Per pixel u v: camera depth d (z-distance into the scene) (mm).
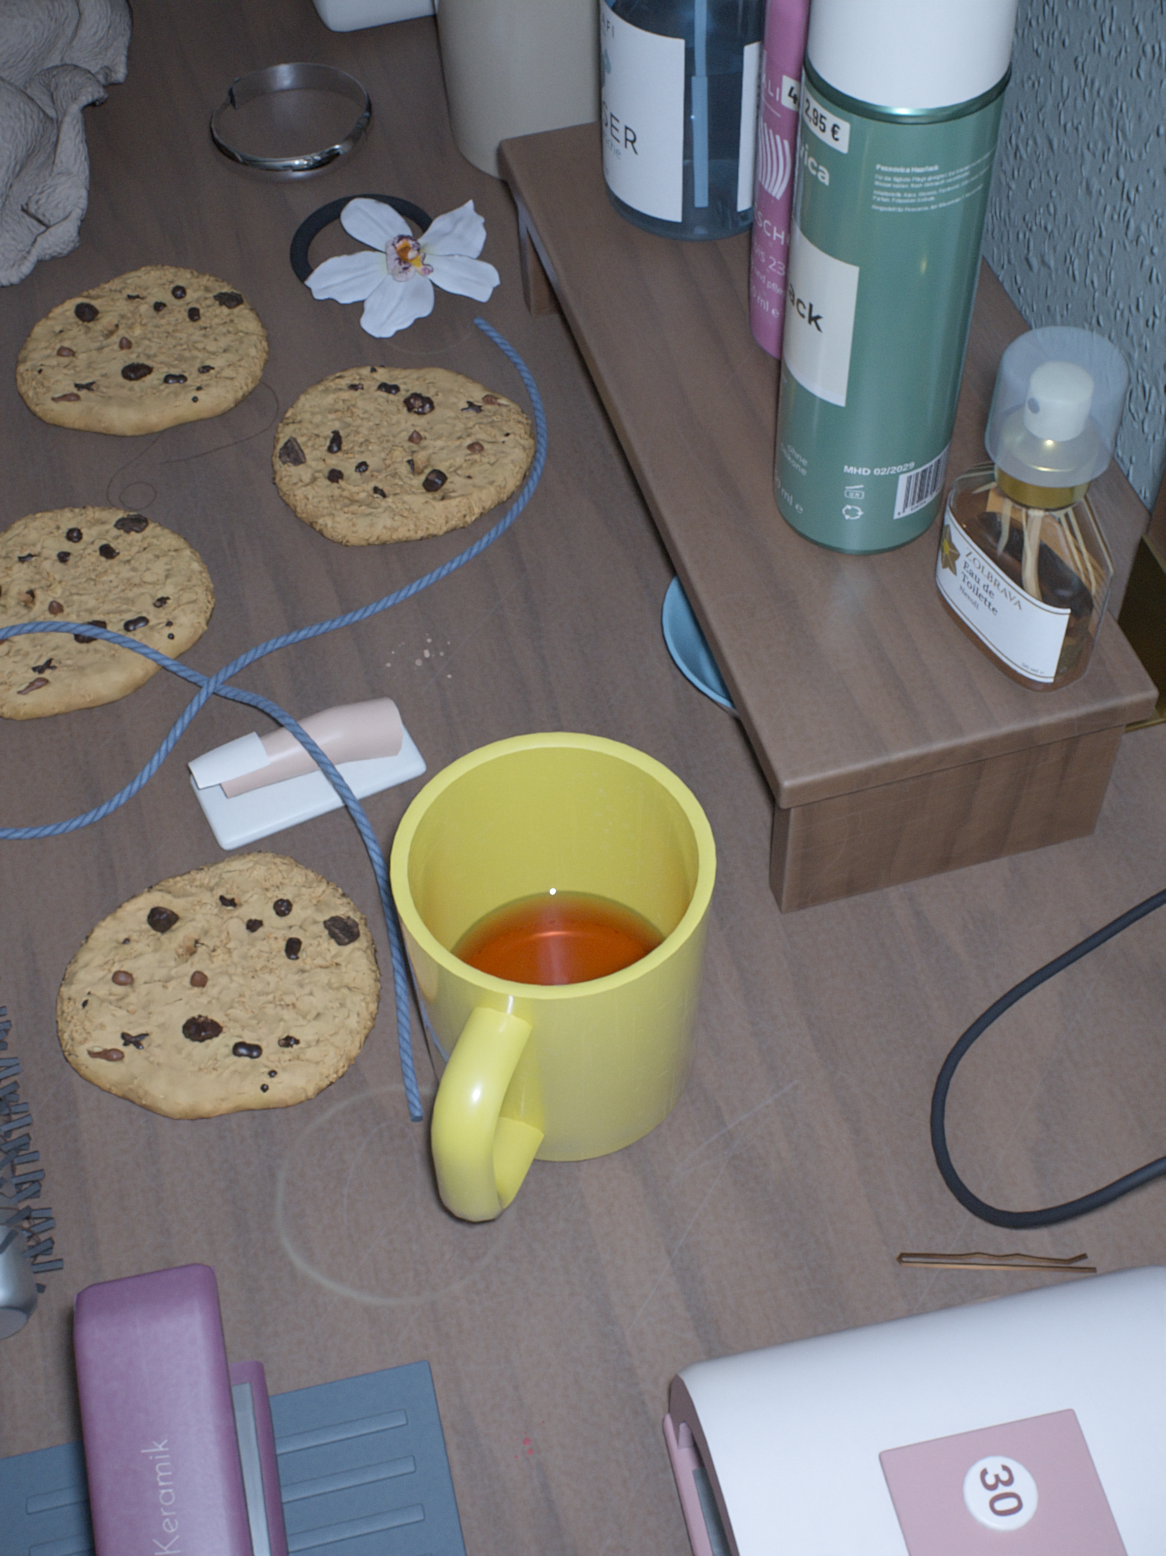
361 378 730
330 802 624
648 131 649
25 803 632
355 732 620
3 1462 504
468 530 700
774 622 578
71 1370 521
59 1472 502
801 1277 533
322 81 854
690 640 653
